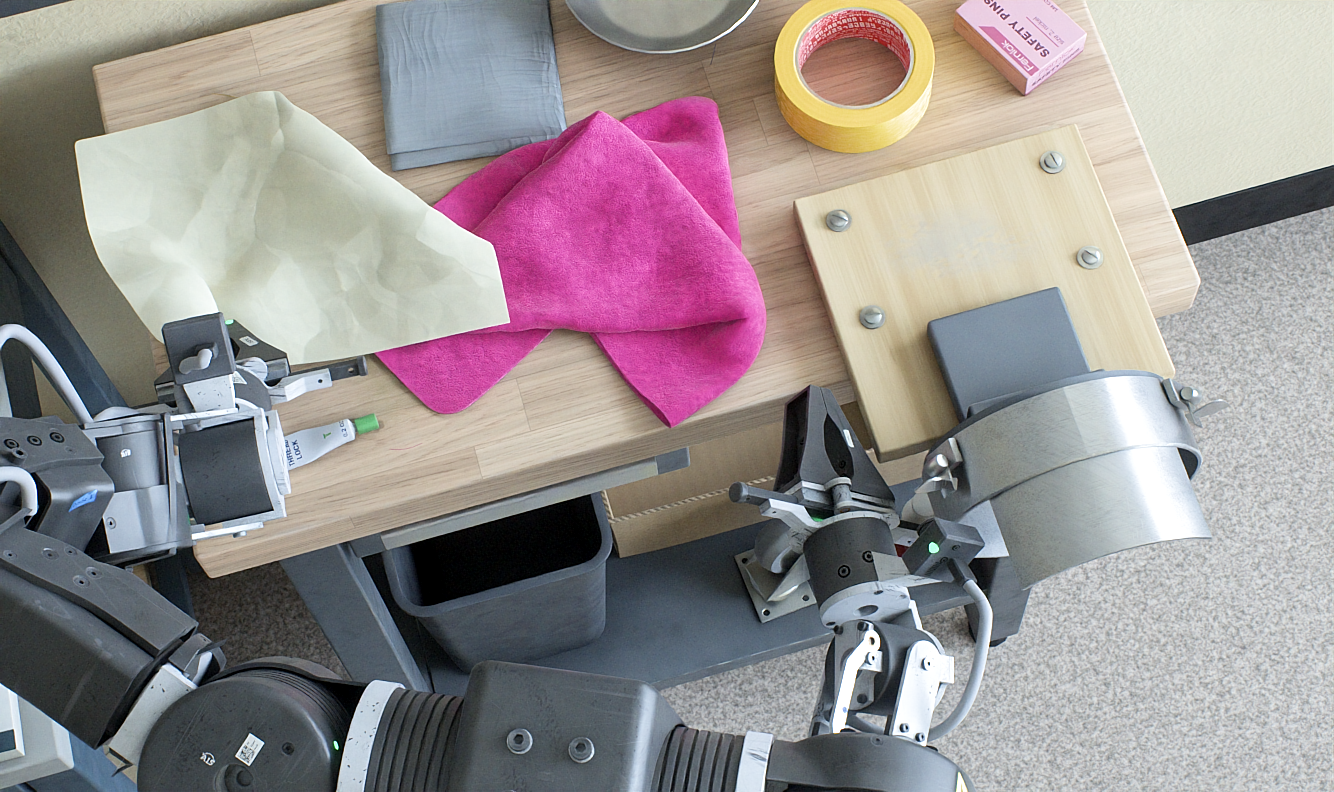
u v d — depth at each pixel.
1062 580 2.430
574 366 1.568
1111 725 2.368
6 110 1.749
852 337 1.544
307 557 1.674
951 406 1.521
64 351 1.958
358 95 1.660
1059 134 1.595
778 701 2.396
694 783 1.130
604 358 1.570
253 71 1.672
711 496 2.162
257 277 1.589
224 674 1.203
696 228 1.577
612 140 1.590
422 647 2.231
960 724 2.376
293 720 1.143
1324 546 2.430
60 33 1.682
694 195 1.604
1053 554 1.375
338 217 1.595
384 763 1.141
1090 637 2.405
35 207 1.879
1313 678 2.376
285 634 2.452
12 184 1.840
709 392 1.545
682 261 1.573
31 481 1.191
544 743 1.121
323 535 1.552
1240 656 2.389
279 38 1.682
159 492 1.300
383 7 1.680
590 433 1.549
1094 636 2.405
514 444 1.549
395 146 1.633
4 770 1.481
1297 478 2.460
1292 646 2.390
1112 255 1.557
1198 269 2.560
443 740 1.146
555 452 1.545
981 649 1.378
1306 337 2.522
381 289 1.577
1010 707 2.380
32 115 1.763
